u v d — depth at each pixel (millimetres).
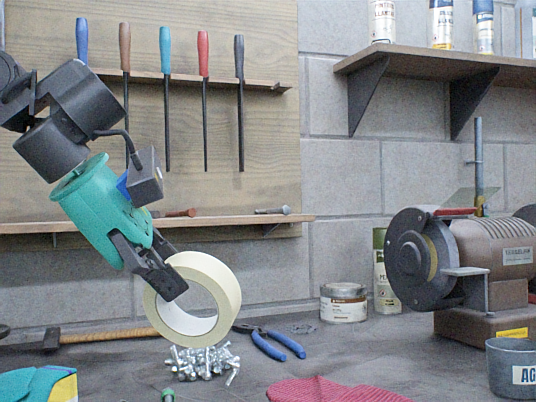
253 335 977
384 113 1334
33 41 1001
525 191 1520
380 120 1329
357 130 1302
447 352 883
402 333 1013
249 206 1168
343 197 1287
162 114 1095
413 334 1004
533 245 930
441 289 862
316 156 1259
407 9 1363
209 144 1134
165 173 1097
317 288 1258
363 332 1027
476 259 891
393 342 951
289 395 691
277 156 1195
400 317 1149
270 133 1189
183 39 1113
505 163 1494
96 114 517
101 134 524
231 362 809
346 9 1293
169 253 634
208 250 1155
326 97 1270
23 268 1013
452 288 864
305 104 1252
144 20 1081
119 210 528
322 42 1267
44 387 730
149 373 807
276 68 1195
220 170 1143
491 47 1308
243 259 1186
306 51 1250
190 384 756
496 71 1255
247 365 837
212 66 1137
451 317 950
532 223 1027
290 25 1209
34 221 1000
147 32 1084
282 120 1200
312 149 1255
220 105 1143
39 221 1004
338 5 1284
